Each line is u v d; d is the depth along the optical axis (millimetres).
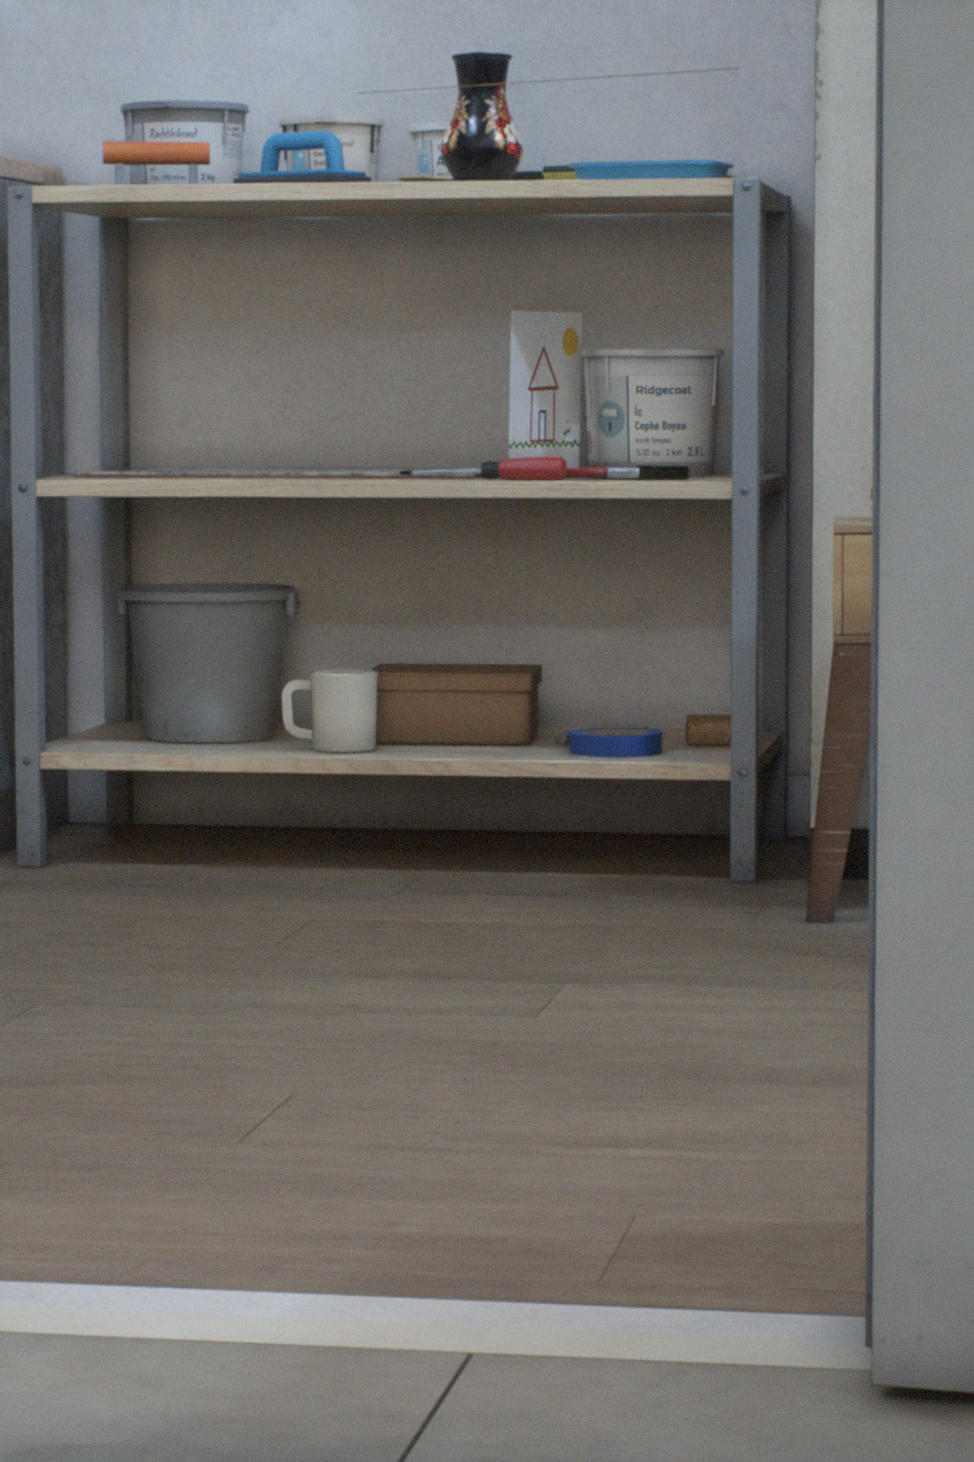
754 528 4189
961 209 2006
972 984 2044
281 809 4762
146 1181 2657
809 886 3914
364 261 4686
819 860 3913
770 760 4614
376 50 4657
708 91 4590
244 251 4711
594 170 4256
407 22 4646
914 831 2046
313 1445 1997
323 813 4753
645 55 4599
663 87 4599
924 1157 2062
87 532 4783
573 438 4429
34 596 4343
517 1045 3199
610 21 4602
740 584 4198
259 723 4487
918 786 2043
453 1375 2138
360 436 4709
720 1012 3363
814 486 4194
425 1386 2114
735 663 4207
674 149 4604
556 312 4378
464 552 4700
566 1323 2253
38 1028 3288
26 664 4353
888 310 2023
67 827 4770
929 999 2053
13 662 4556
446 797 4723
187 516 4758
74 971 3604
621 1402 2080
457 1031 3268
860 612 3928
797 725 4648
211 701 4448
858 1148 2767
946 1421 2041
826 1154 2745
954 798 2037
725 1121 2868
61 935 3839
